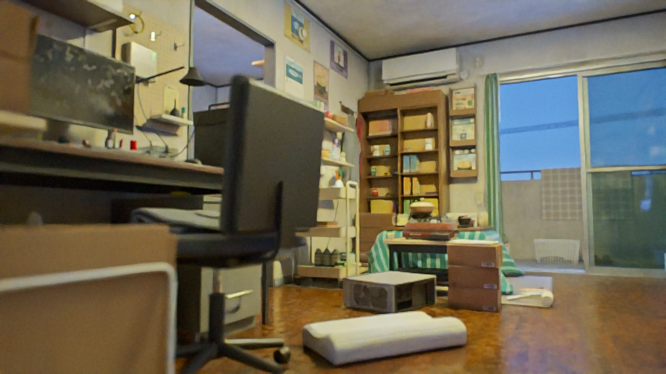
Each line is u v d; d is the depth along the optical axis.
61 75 1.712
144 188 2.209
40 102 1.638
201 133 2.231
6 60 0.817
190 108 2.583
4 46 0.815
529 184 5.592
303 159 1.389
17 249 0.626
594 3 3.800
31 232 0.642
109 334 0.766
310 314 2.361
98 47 2.077
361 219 4.507
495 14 4.005
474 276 2.479
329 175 3.381
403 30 4.347
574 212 5.341
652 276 3.852
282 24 3.523
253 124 1.174
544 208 5.492
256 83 1.177
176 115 2.382
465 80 4.651
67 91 1.731
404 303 2.623
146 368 0.842
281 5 3.519
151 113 2.311
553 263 5.004
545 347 1.760
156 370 0.876
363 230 4.490
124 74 1.966
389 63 4.800
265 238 1.333
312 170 1.438
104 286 0.752
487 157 4.382
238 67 5.416
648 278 3.764
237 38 4.541
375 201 4.875
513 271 3.766
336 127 4.064
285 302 2.696
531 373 1.466
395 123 4.824
